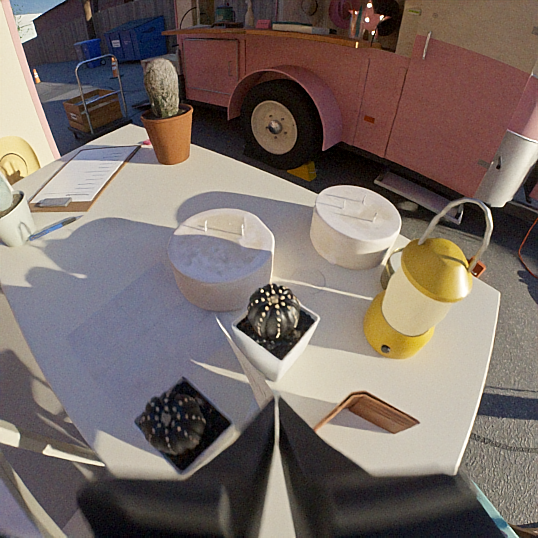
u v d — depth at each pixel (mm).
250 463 64
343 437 291
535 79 850
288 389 330
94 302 397
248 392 326
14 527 161
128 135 809
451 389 324
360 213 449
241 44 1719
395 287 305
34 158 1295
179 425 192
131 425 288
